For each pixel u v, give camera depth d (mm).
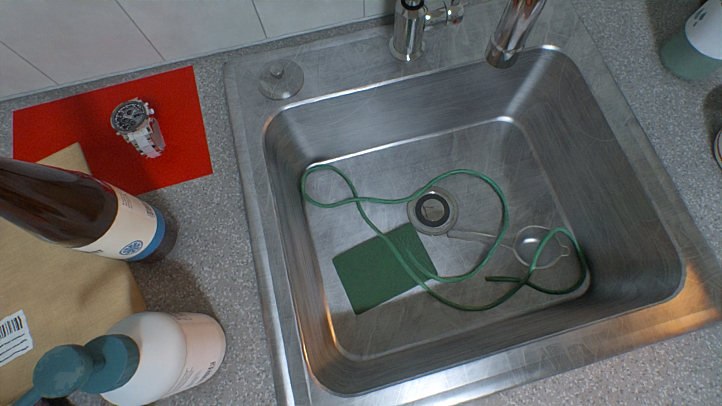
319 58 528
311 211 635
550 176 642
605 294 535
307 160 643
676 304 418
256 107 503
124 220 349
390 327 575
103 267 433
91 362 241
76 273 431
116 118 442
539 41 535
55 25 434
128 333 297
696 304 418
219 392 394
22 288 426
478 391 390
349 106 541
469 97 606
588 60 524
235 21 496
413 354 513
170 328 314
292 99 507
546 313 538
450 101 601
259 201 460
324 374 432
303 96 508
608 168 513
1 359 401
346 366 518
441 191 644
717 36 446
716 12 437
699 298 420
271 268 434
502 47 260
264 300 421
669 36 540
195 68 527
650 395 391
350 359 557
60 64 485
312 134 581
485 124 687
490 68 549
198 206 461
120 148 487
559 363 398
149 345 296
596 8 557
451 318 578
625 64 525
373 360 552
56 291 425
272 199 461
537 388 394
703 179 469
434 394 390
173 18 467
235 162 480
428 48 532
